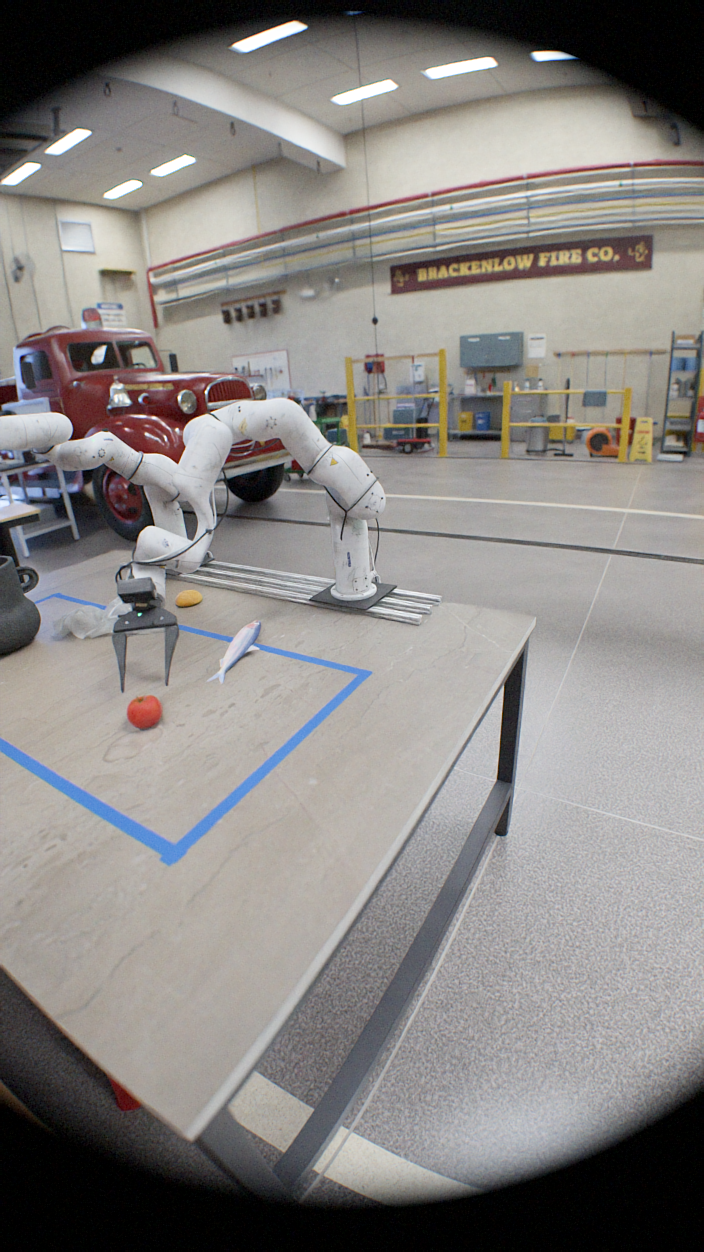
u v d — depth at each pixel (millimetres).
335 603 1367
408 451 9188
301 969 530
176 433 4442
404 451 9228
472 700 967
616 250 8167
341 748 867
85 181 10316
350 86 7628
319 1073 985
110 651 1258
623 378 8915
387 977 1176
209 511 1117
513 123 8070
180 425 4552
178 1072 434
